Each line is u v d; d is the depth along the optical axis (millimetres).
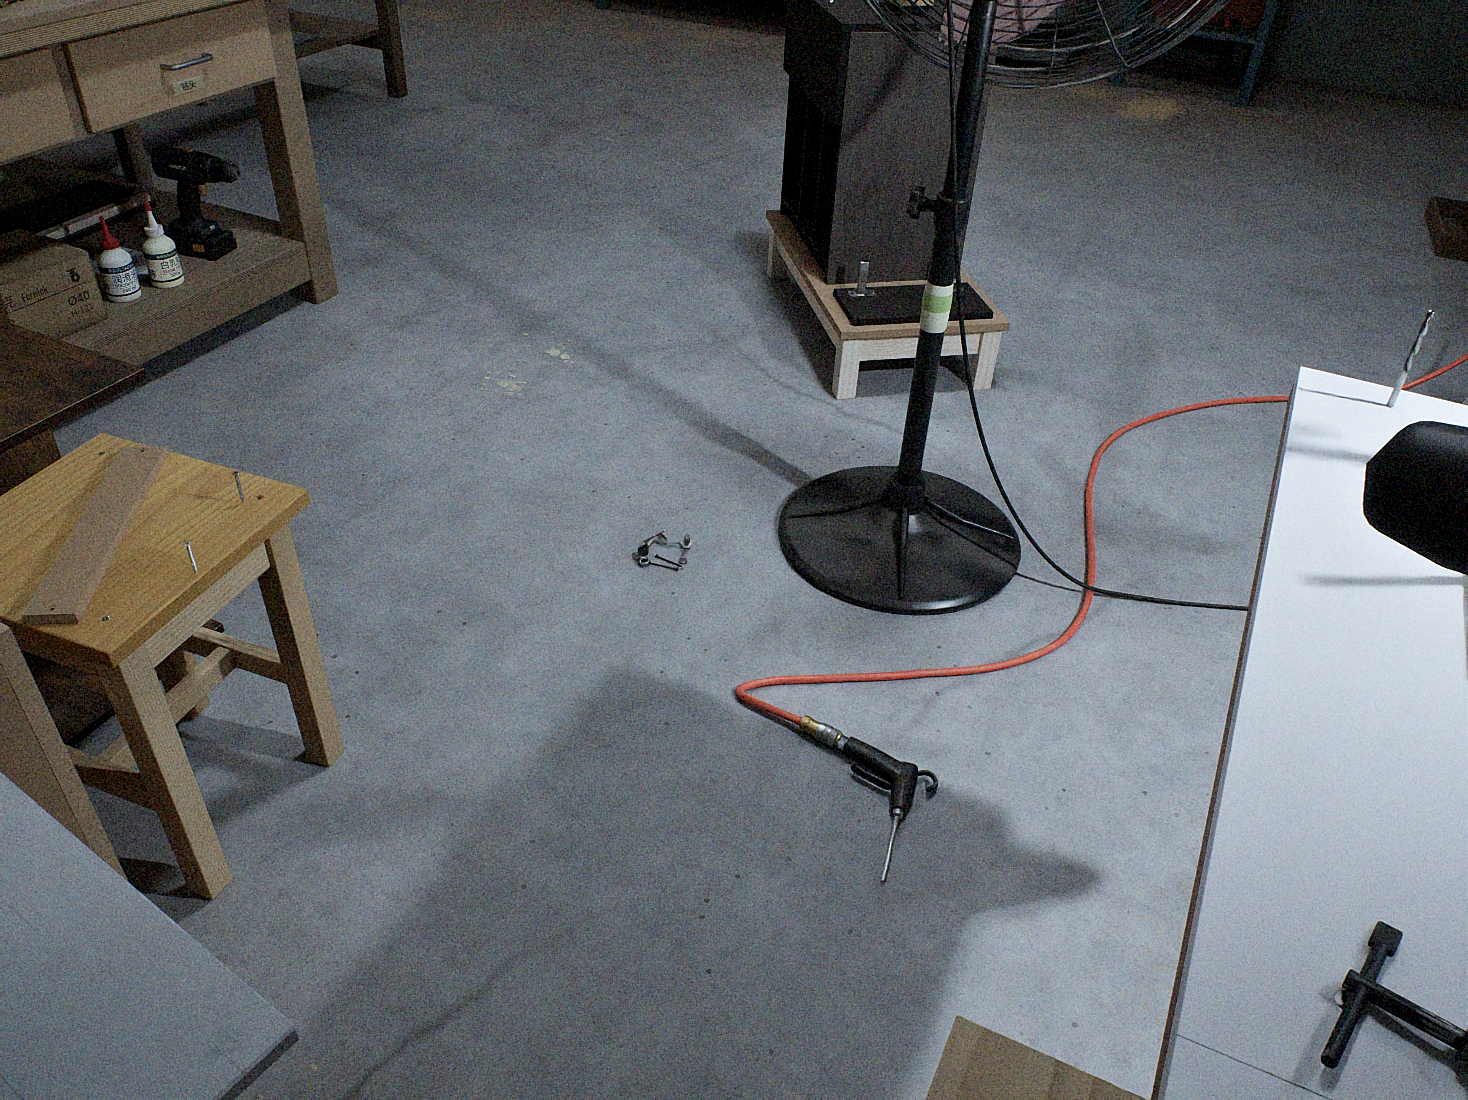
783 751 1541
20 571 1128
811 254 2519
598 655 1679
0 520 1194
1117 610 1813
